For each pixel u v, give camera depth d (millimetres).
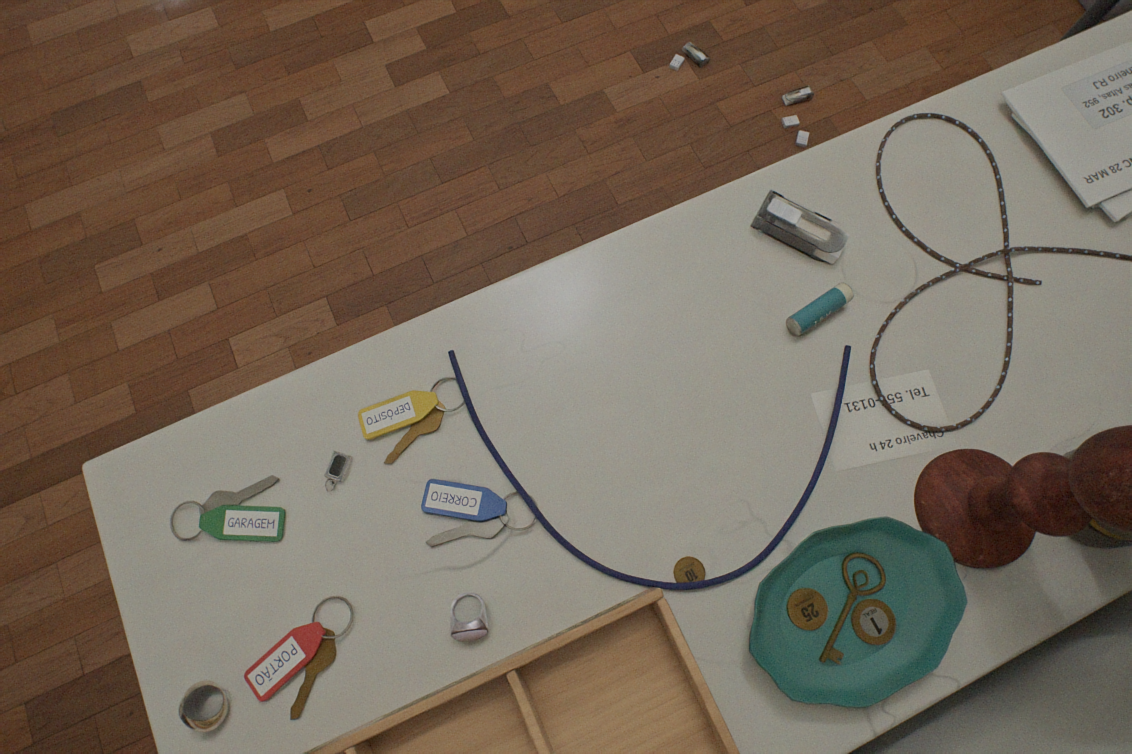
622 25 1539
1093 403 442
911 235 476
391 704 389
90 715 1110
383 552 415
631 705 384
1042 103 500
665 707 384
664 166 1425
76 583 1174
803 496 421
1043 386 446
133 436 1254
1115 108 498
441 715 383
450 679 393
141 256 1367
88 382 1286
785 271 472
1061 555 413
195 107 1477
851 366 450
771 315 462
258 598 407
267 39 1532
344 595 408
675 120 1460
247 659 397
